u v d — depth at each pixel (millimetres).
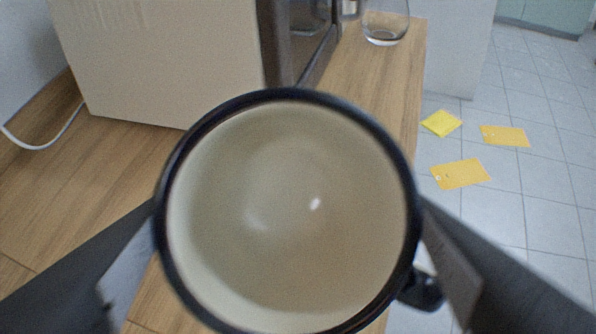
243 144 187
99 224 426
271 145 197
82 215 436
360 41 703
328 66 641
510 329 67
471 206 1535
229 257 175
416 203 118
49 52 556
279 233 202
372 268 138
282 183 202
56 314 65
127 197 454
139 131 545
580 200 1509
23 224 428
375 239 148
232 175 195
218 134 128
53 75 579
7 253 395
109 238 98
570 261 1299
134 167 491
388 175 128
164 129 544
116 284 87
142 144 523
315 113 129
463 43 1825
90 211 440
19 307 64
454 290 94
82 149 525
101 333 77
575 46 2617
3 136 486
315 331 123
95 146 528
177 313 347
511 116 1948
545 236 1396
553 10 2540
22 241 408
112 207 444
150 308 350
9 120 498
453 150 1775
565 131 1851
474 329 82
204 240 160
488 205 1532
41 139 552
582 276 1245
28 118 530
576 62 2419
